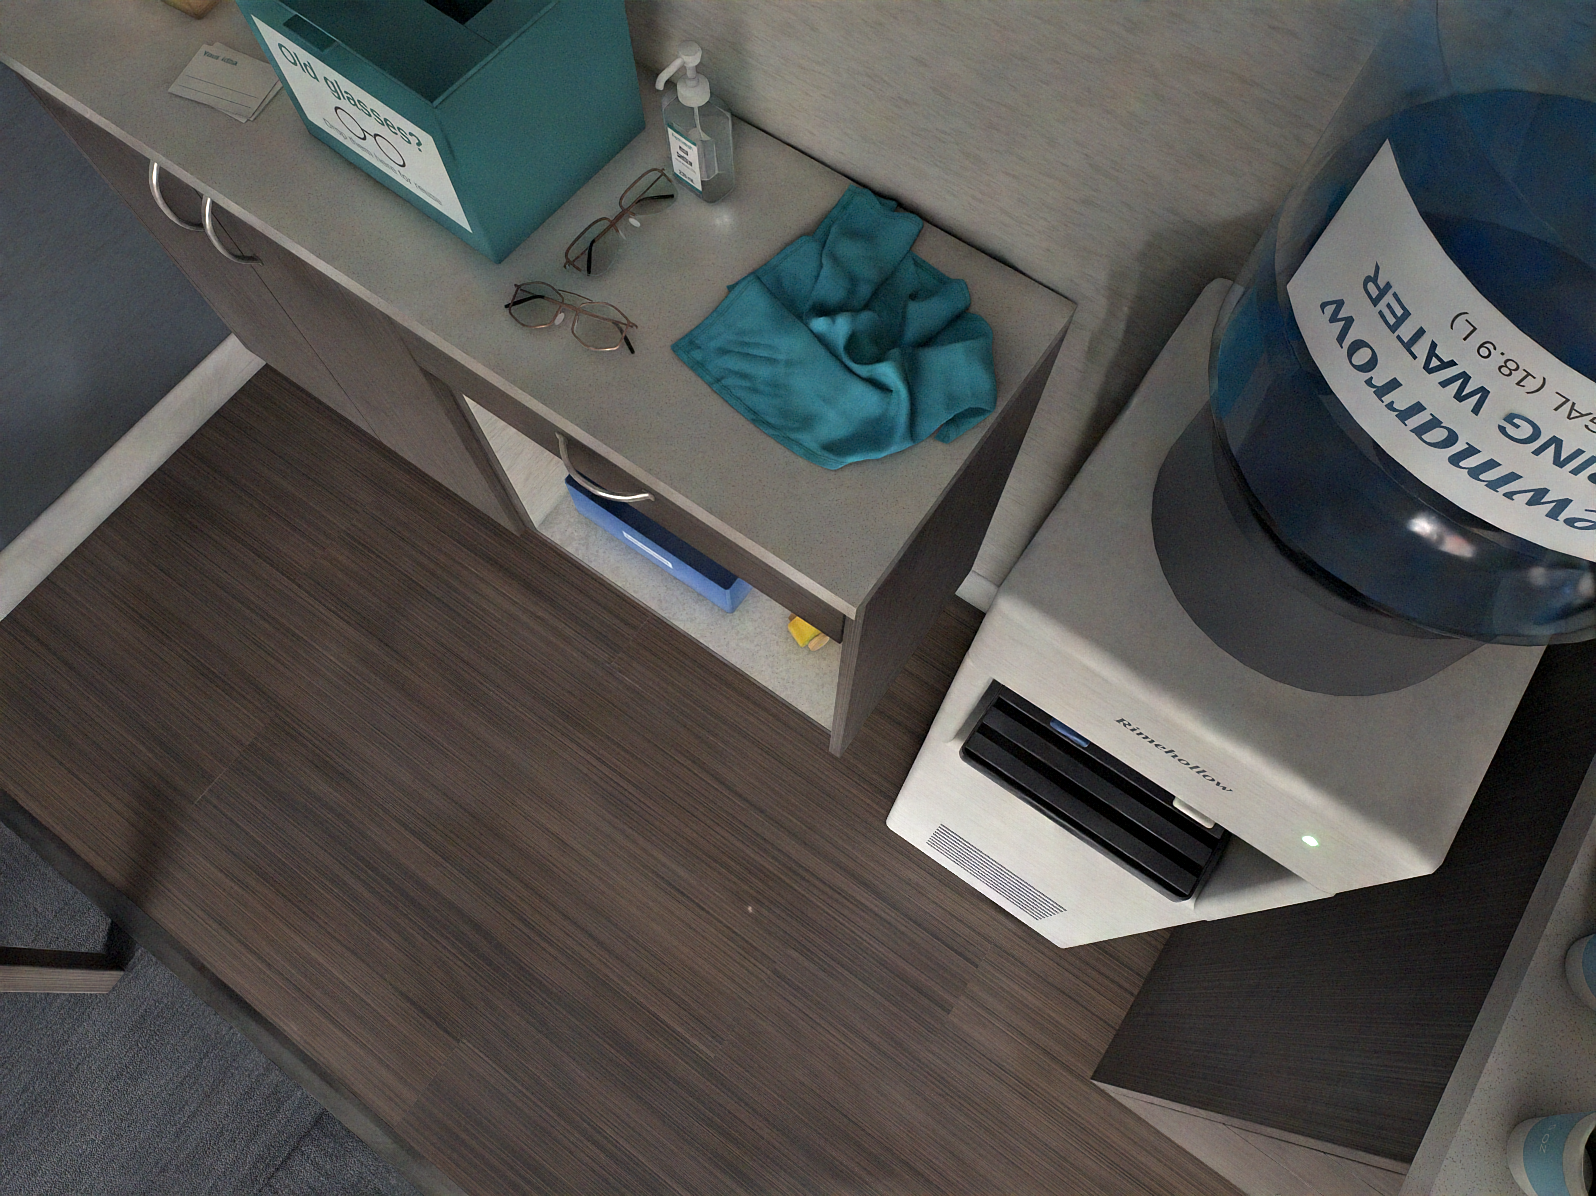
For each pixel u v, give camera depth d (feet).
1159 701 2.199
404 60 2.818
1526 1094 2.098
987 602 5.474
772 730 5.383
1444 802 2.107
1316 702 2.181
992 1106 4.764
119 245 5.045
